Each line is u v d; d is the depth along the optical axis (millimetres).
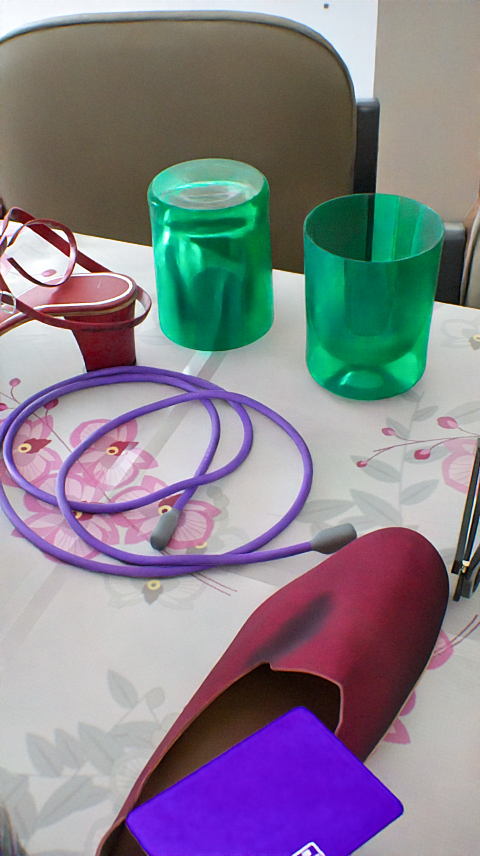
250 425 602
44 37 951
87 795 423
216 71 954
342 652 413
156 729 447
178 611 499
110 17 944
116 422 610
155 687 464
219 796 366
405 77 1517
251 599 503
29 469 587
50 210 1085
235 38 939
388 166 1564
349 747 400
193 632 488
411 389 630
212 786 370
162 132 1002
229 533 539
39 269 762
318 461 581
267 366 656
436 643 475
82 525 549
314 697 450
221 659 456
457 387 629
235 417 617
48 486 574
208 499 561
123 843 391
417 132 1667
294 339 678
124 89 969
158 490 553
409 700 452
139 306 718
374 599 456
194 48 944
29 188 1067
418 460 579
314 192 1055
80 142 1016
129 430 611
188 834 353
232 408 624
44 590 513
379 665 422
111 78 963
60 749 441
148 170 1039
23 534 540
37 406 627
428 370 644
